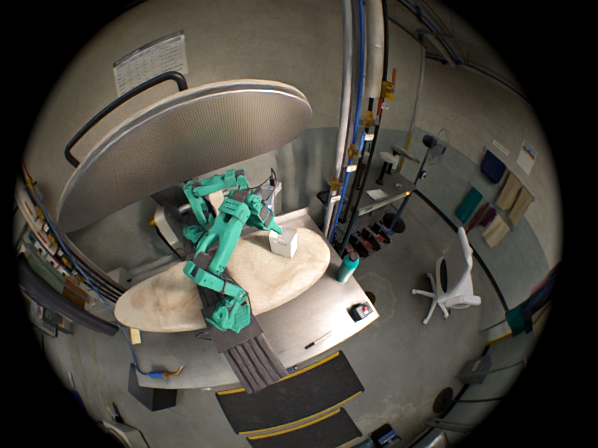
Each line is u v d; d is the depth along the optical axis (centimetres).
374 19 15.3
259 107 31.1
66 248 22.7
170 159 34.2
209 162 45.1
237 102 27.1
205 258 24.5
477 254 135.6
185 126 26.8
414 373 74.2
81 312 29.8
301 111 37.0
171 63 34.7
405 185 127.5
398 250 168.8
